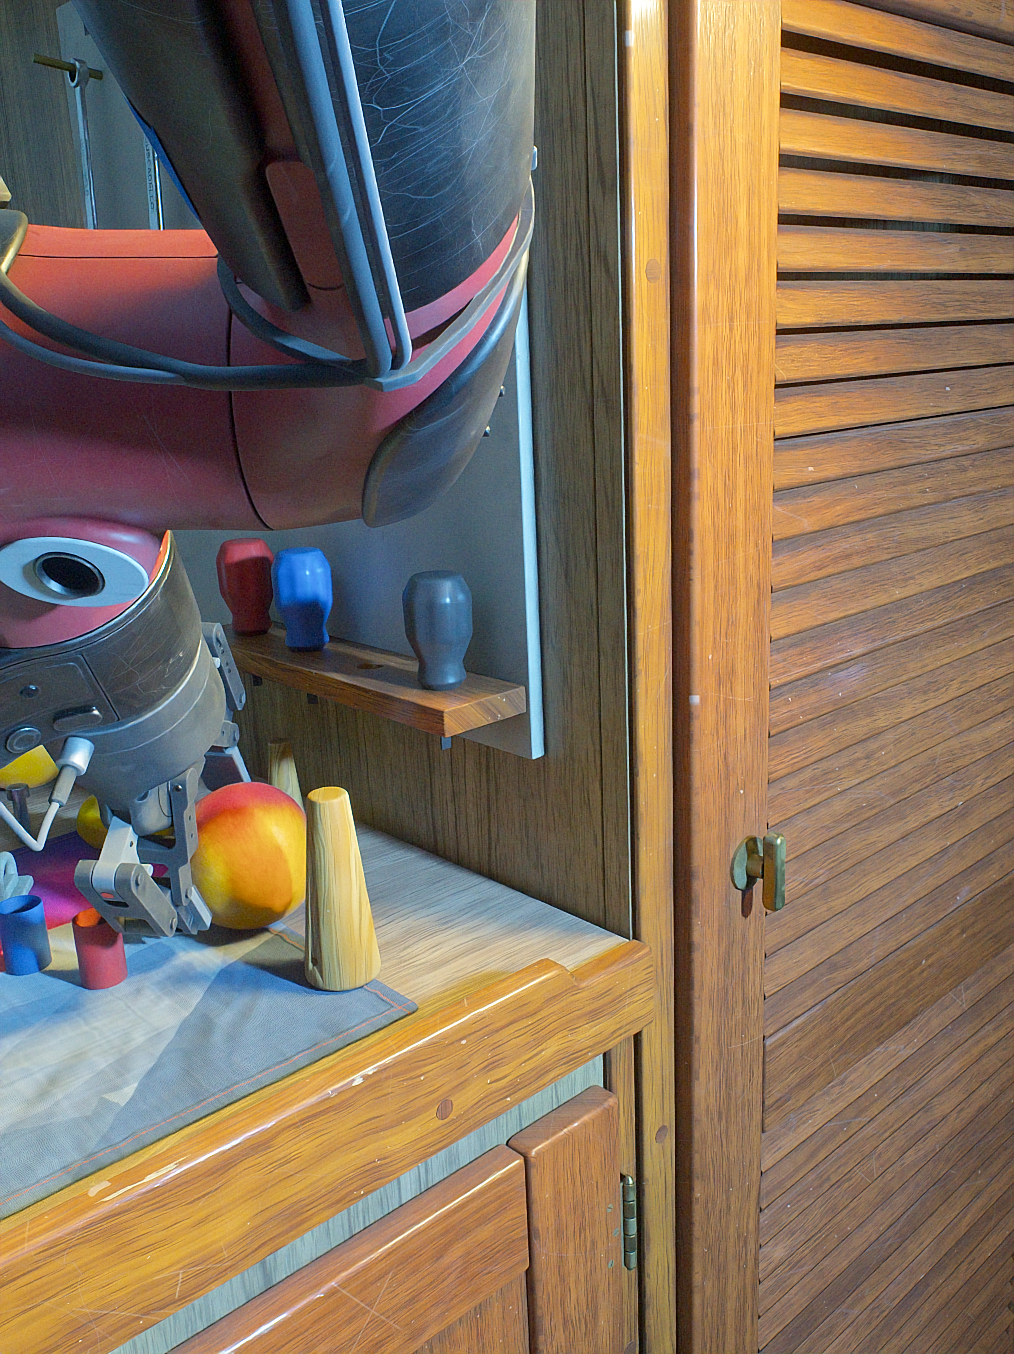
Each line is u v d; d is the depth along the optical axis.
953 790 0.765
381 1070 0.459
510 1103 0.514
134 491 0.328
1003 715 0.807
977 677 0.755
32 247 0.321
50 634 0.390
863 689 0.661
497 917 0.608
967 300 0.670
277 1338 0.451
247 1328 0.446
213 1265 0.421
